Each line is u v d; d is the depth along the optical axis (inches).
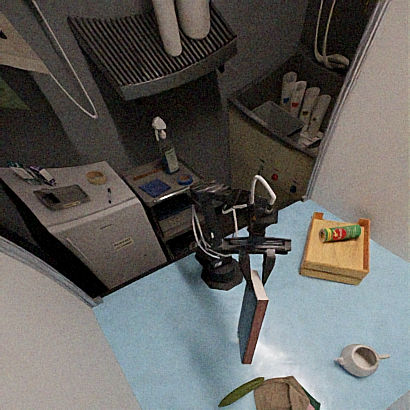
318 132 72.24
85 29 51.78
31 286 26.37
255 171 73.61
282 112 70.54
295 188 63.53
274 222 16.27
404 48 36.02
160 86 50.26
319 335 36.97
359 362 34.35
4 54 44.19
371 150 39.78
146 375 34.42
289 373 34.06
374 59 37.79
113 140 60.19
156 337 37.50
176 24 50.99
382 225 43.90
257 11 65.91
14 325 19.85
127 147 62.24
